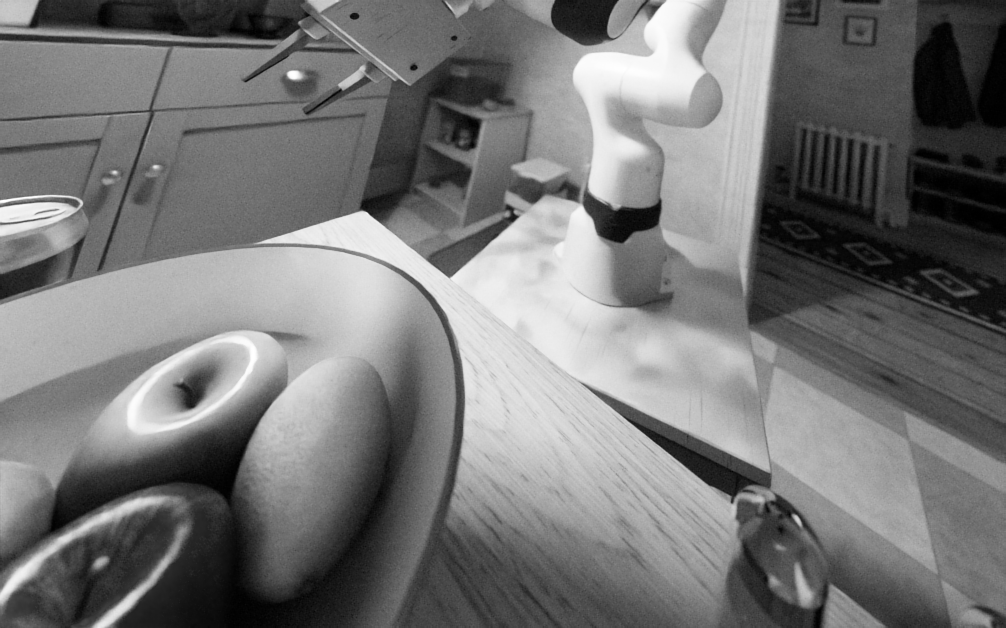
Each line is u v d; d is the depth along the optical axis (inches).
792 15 110.00
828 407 38.00
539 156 71.62
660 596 6.63
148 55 33.37
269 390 6.98
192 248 36.91
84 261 31.30
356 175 49.24
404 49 12.47
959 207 96.70
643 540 7.35
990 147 96.82
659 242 20.69
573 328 17.26
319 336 9.23
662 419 13.62
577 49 72.21
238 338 7.59
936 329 52.32
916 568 26.37
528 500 7.73
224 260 9.69
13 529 4.96
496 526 7.27
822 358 44.10
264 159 41.15
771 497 5.91
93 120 31.12
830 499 29.89
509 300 18.49
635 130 22.87
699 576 6.95
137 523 4.99
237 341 7.53
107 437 5.90
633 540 7.33
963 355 47.95
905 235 82.51
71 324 7.93
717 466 12.86
